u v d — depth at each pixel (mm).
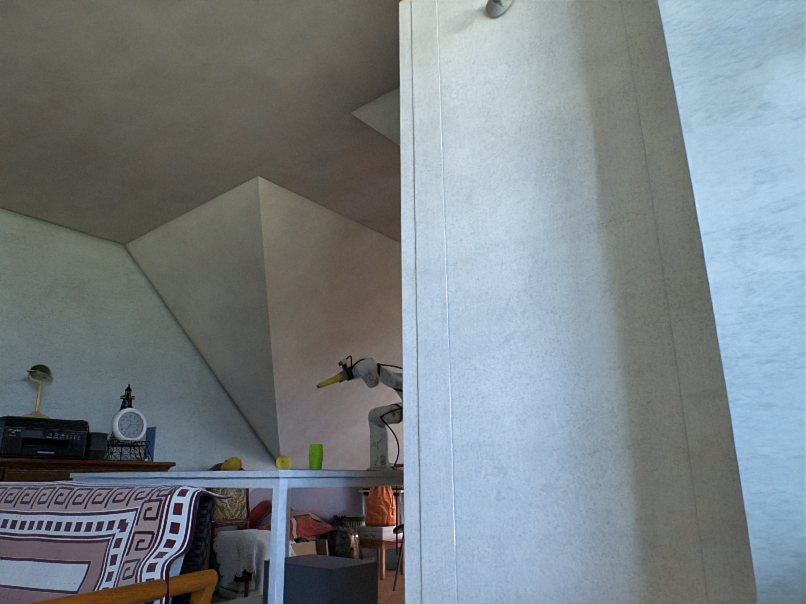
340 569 2384
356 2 2137
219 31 2266
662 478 768
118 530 1578
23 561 1672
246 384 4616
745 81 637
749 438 562
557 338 908
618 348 844
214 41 2319
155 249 4192
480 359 989
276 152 3130
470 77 1144
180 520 1533
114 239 4231
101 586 1497
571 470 849
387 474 1998
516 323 960
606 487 812
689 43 688
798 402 543
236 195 3534
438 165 1143
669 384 789
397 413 2882
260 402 4667
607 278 878
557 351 904
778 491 537
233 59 2423
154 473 2059
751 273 593
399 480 2057
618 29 957
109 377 4070
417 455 1028
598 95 955
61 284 3927
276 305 4010
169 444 4329
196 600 1508
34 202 3642
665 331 807
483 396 969
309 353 4474
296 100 2698
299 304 4128
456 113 1147
